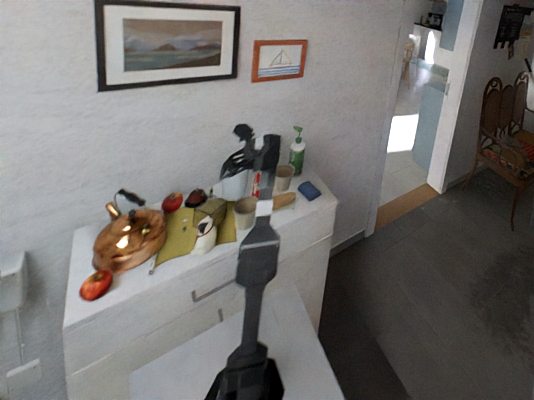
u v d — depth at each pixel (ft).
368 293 6.135
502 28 9.036
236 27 4.149
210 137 4.396
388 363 5.155
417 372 5.107
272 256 2.693
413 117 14.123
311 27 4.955
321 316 5.642
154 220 3.510
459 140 9.281
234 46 4.201
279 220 4.087
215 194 4.378
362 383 4.875
